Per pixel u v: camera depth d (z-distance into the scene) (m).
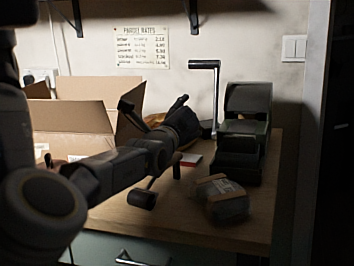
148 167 0.592
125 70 1.287
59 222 0.326
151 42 1.217
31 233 0.308
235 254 0.676
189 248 0.706
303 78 1.107
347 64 1.968
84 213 0.357
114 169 0.484
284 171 1.233
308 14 1.041
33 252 0.319
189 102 1.253
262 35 1.100
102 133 0.799
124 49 1.257
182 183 0.835
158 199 0.771
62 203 0.344
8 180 0.331
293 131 1.174
